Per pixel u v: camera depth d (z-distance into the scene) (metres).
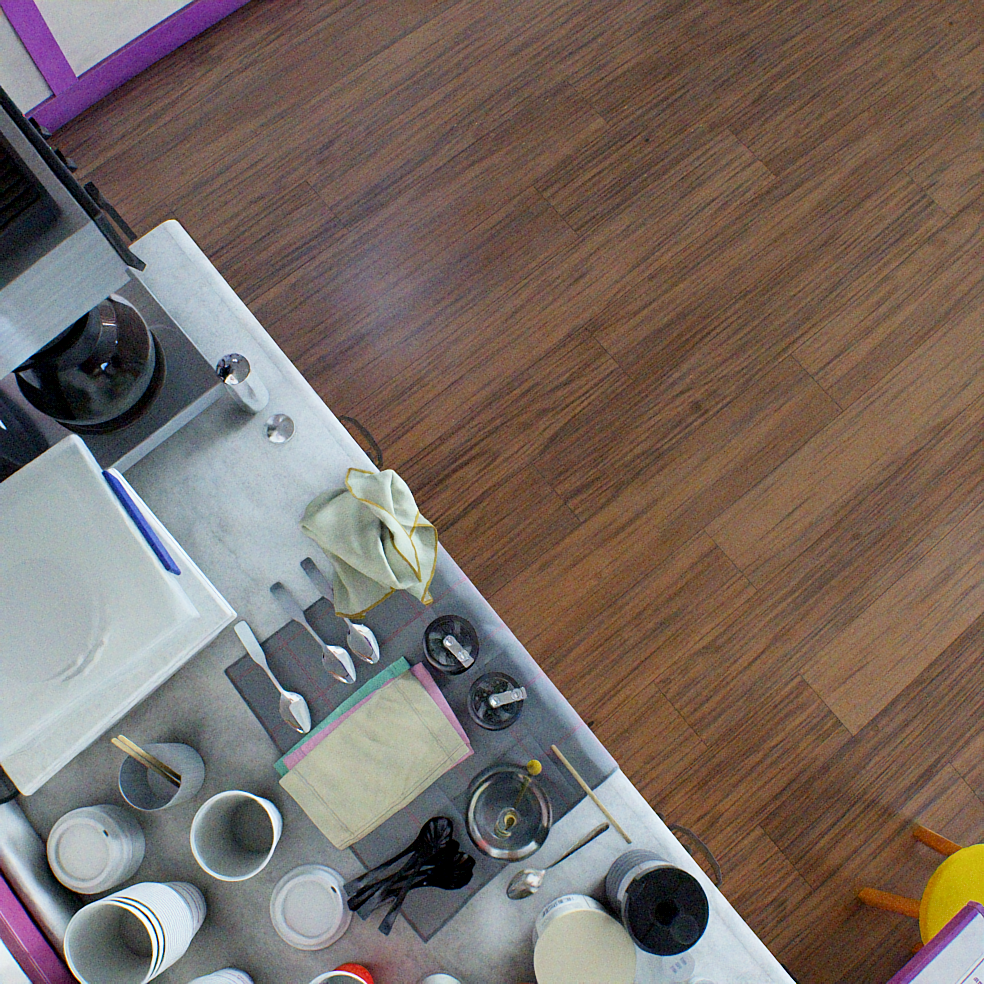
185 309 1.207
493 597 2.033
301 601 1.118
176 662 0.984
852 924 1.875
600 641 2.012
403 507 1.138
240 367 1.079
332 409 2.133
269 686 1.093
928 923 1.597
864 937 1.868
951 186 2.287
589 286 2.211
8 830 0.990
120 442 1.117
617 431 2.126
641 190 2.272
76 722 0.960
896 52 2.385
